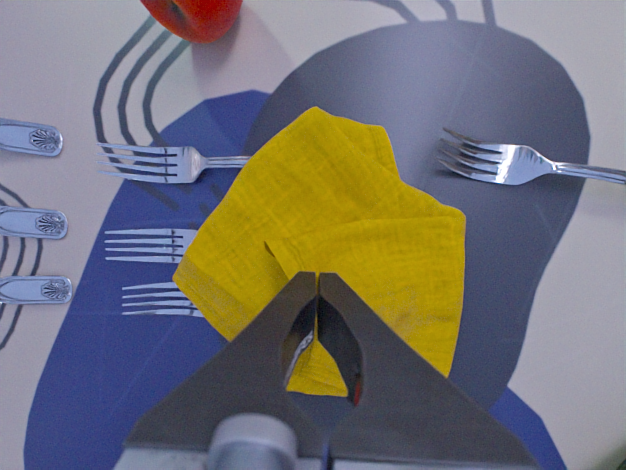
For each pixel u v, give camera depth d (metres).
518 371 0.174
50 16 0.174
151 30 0.170
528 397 0.176
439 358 0.170
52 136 0.177
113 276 0.187
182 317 0.186
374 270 0.146
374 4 0.161
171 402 0.058
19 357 0.197
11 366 0.198
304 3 0.163
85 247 0.186
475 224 0.168
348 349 0.086
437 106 0.163
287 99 0.169
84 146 0.180
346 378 0.089
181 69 0.171
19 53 0.177
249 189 0.152
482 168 0.163
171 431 0.052
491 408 0.178
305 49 0.165
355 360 0.080
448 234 0.156
